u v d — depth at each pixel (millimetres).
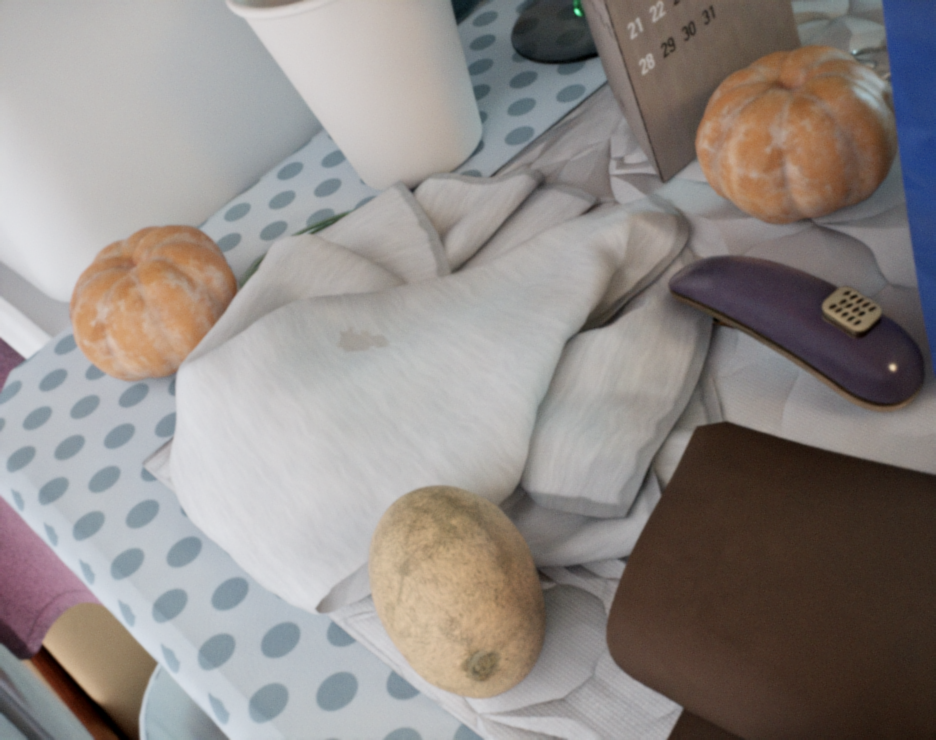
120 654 1521
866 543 284
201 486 409
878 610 272
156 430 473
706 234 443
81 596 1053
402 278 461
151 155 555
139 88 543
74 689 1616
